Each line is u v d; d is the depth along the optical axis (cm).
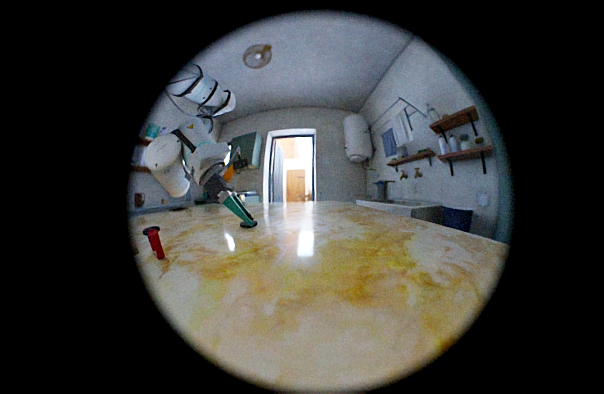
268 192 183.6
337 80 83.8
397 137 65.0
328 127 162.3
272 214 39.7
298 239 17.8
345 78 77.6
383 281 6.8
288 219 32.3
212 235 13.6
